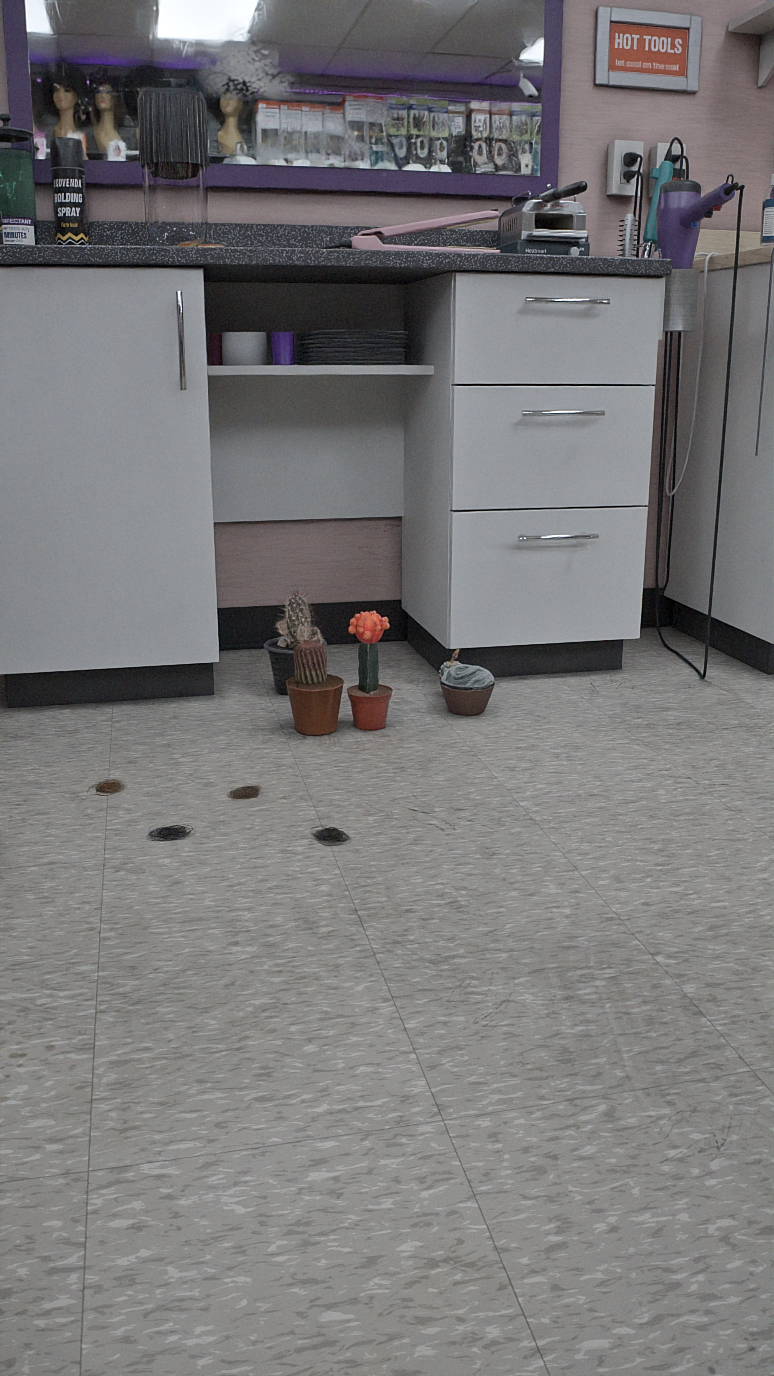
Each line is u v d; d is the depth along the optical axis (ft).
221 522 8.058
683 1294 2.519
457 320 6.664
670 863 4.766
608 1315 2.464
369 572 8.413
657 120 7.938
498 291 6.670
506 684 7.434
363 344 7.081
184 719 6.696
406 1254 2.646
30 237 6.844
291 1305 2.497
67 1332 2.414
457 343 6.703
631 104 7.864
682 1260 2.620
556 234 7.198
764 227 7.356
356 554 8.351
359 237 6.615
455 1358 2.358
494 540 7.112
